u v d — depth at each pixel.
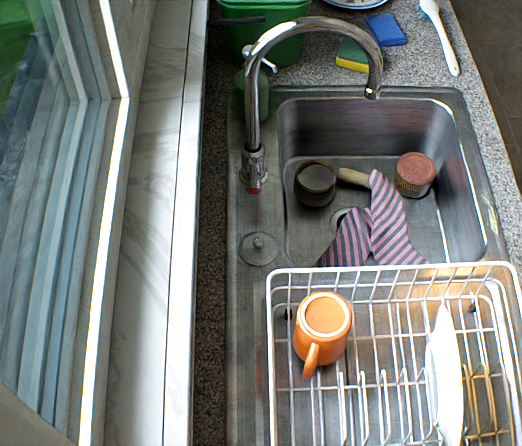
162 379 0.702
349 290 0.988
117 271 0.783
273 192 1.090
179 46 1.024
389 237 1.226
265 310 0.971
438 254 1.212
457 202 1.166
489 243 1.023
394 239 1.225
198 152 0.894
